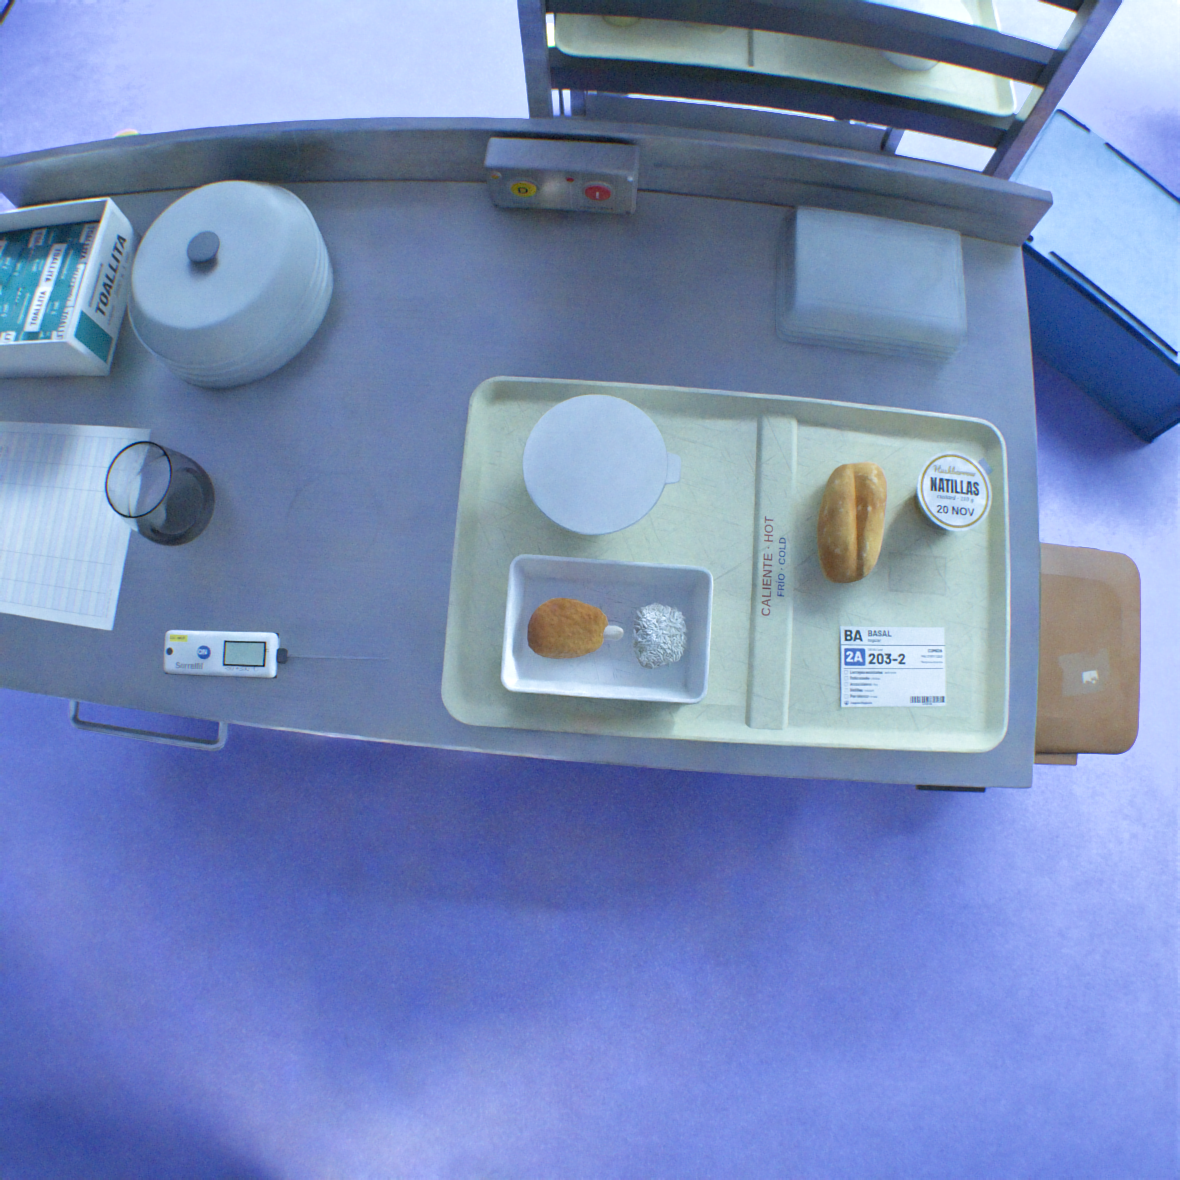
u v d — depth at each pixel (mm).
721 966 1709
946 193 886
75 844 1744
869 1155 1643
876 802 1752
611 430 845
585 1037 1690
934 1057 1673
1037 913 1713
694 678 866
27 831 1747
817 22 820
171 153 900
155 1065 1675
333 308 947
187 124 1992
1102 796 1746
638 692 856
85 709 1785
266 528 913
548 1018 1696
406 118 873
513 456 917
